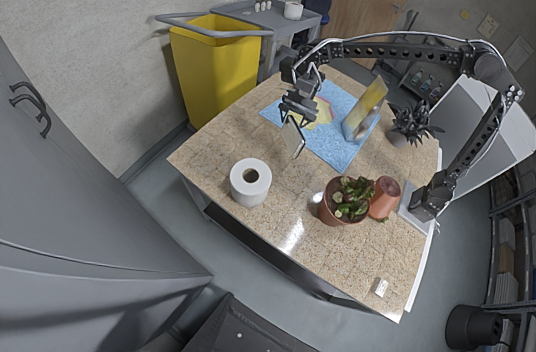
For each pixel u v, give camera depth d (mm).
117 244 285
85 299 141
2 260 51
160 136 1324
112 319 218
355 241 552
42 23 300
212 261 1108
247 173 531
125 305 239
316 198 602
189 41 670
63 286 106
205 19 818
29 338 68
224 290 1038
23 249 78
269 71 959
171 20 574
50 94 494
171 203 1233
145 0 601
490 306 958
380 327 1005
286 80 527
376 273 511
